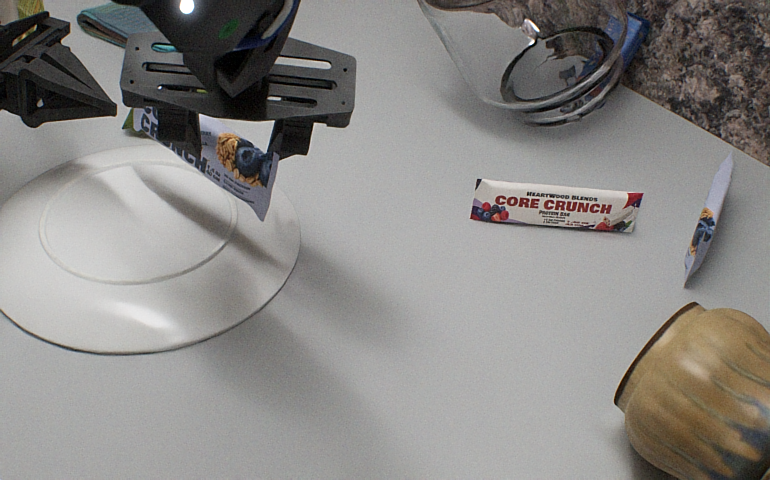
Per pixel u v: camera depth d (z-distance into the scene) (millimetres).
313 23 1059
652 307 705
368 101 922
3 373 594
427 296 694
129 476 539
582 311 695
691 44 911
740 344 509
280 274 689
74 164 766
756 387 496
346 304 680
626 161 873
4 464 534
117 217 707
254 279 674
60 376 597
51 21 720
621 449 588
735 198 839
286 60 979
